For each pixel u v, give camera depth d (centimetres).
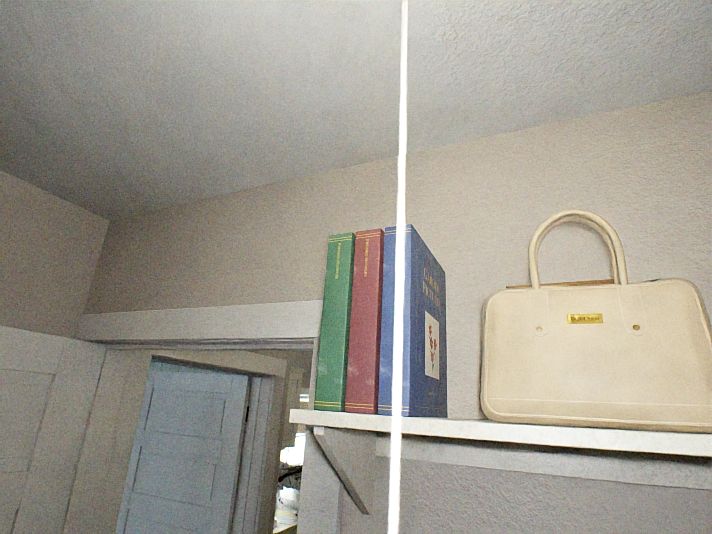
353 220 99.2
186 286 117.9
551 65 70.8
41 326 124.4
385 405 54.5
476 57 70.4
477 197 86.7
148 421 249.1
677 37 63.3
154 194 127.0
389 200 96.5
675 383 41.8
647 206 71.4
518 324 51.8
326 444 60.2
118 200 132.5
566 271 73.9
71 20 67.6
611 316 46.7
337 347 60.7
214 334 104.1
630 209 72.5
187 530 214.7
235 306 104.1
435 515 69.8
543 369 48.1
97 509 123.7
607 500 60.2
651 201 71.4
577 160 79.8
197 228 124.6
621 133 77.7
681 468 56.1
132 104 87.5
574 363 46.5
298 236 105.3
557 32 64.5
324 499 77.3
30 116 93.1
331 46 70.3
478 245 83.0
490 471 68.4
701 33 62.2
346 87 79.3
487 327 54.7
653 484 56.9
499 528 65.0
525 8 61.0
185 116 90.4
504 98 79.2
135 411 149.2
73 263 135.3
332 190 105.5
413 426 49.8
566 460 62.6
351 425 53.3
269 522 216.4
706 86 72.1
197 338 106.3
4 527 98.4
